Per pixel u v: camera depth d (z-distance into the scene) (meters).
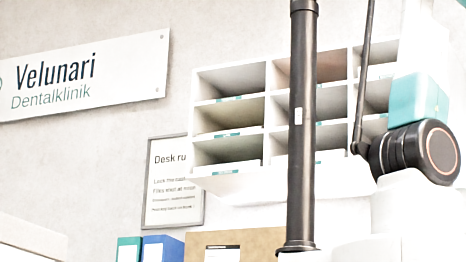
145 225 2.805
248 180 2.401
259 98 2.402
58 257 0.947
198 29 2.981
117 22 3.162
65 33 3.262
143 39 3.038
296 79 1.605
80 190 2.981
